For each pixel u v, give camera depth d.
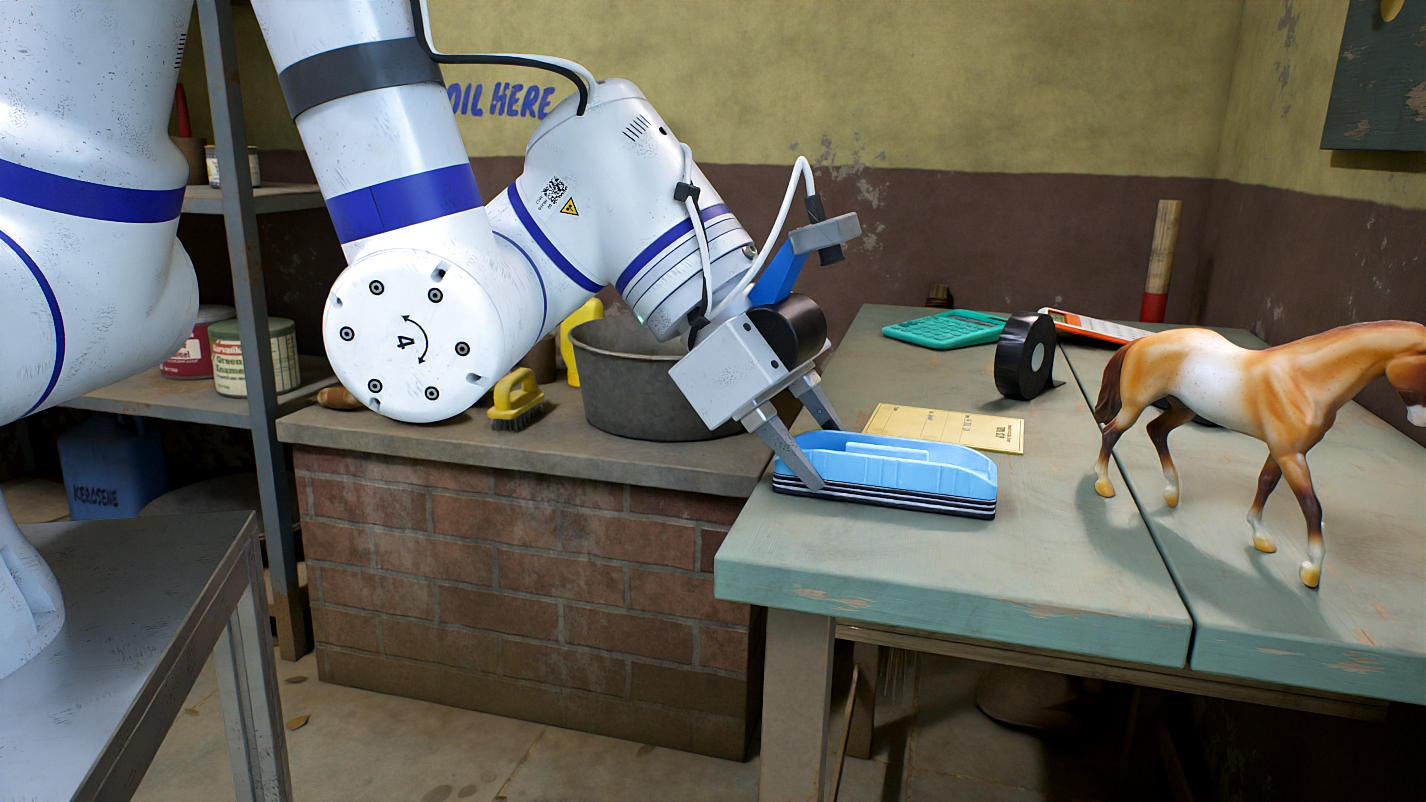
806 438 0.666
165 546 0.749
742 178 1.701
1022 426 0.791
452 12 1.758
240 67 1.908
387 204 0.499
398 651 1.629
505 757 1.505
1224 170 1.439
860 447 0.632
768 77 1.640
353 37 0.479
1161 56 1.474
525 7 1.719
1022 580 0.519
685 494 1.396
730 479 1.348
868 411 0.832
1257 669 0.476
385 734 1.555
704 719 1.499
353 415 1.568
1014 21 1.514
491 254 0.540
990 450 0.732
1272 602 0.500
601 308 1.747
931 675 1.763
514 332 0.532
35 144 0.610
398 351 0.496
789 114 1.648
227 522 0.796
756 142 1.676
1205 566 0.541
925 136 1.599
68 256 0.643
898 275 1.675
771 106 1.652
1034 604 0.498
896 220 1.650
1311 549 0.513
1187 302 1.562
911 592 0.515
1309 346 0.515
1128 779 1.410
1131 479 0.679
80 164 0.624
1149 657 0.489
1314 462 0.725
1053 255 1.597
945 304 1.644
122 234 0.663
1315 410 0.505
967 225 1.621
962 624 0.512
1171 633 0.483
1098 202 1.556
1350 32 0.963
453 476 1.497
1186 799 1.189
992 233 1.614
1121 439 0.770
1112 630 0.491
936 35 1.550
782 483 0.632
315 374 1.895
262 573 0.837
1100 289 1.593
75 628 0.625
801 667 0.569
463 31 1.763
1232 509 0.627
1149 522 0.605
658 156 0.615
